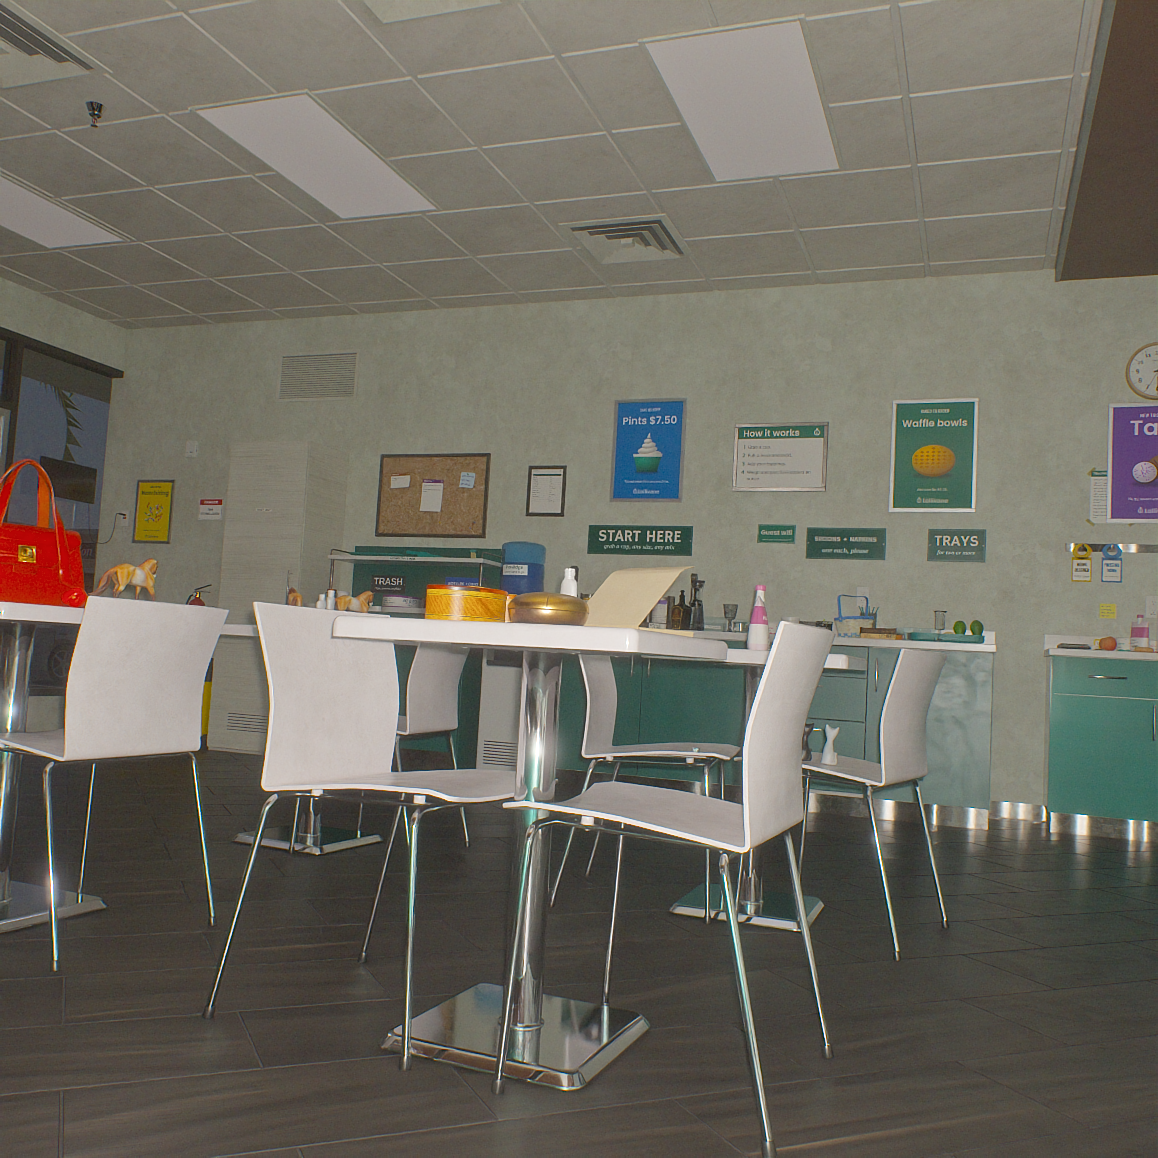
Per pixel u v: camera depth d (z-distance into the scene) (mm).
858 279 6254
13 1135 1535
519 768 2063
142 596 7883
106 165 5306
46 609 2513
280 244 6226
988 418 5988
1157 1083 1998
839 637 5568
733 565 6405
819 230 5593
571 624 1882
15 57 4291
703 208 5406
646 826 1756
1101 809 5249
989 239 5584
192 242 6274
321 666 2284
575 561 6750
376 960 2497
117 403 8125
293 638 2221
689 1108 1764
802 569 6264
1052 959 2862
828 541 6214
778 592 6300
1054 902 3620
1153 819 5170
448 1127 1644
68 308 7630
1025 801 5751
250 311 7525
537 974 2029
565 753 6047
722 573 6423
